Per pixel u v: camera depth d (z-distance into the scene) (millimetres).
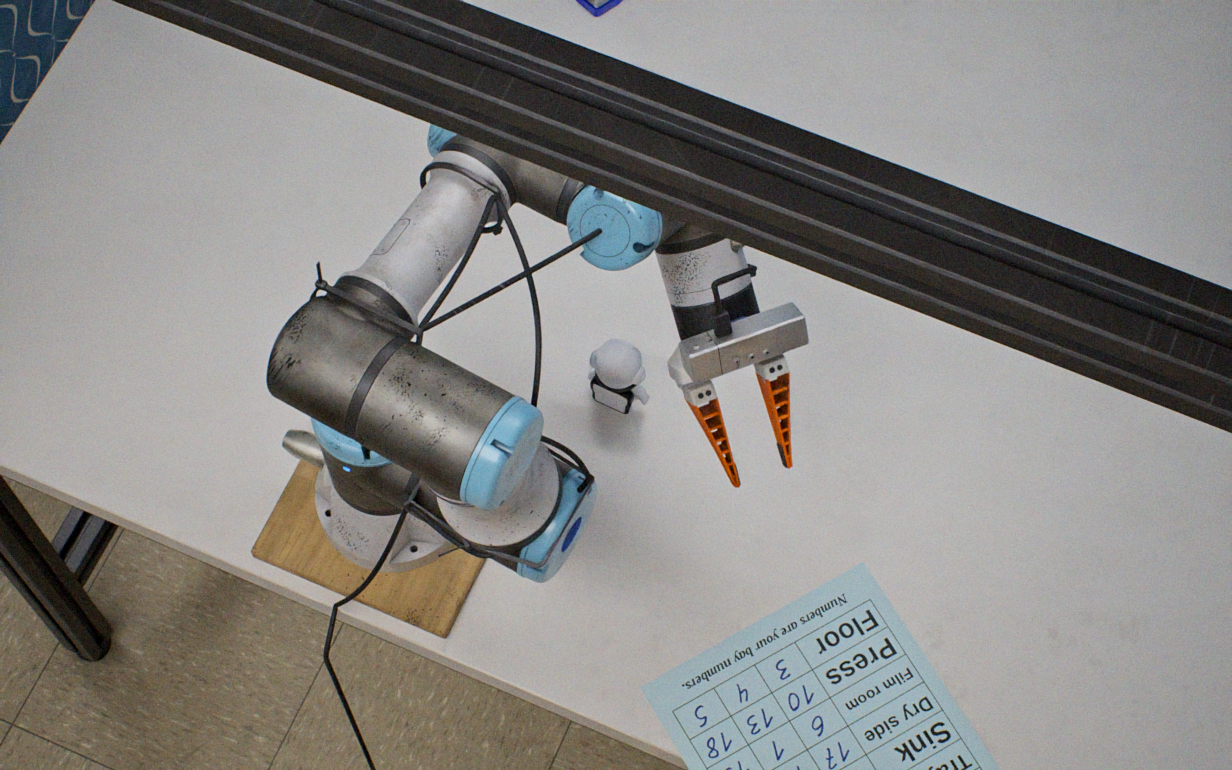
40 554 2157
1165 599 1686
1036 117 1878
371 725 2422
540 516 1460
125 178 1836
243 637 2464
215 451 1727
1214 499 1723
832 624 1671
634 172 843
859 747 1629
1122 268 799
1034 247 803
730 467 1538
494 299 1791
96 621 2378
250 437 1733
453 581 1669
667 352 1772
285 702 2432
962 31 1916
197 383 1753
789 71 1895
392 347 1288
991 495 1722
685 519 1708
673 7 1922
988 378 1767
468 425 1262
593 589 1681
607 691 1646
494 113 836
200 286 1792
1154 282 797
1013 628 1673
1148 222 1834
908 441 1741
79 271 1796
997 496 1721
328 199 1830
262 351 1767
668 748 1627
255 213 1823
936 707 1643
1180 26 1922
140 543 2512
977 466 1732
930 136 1868
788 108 1878
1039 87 1892
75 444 1728
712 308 1473
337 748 2409
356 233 1816
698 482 1722
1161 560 1700
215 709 2427
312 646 2461
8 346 1765
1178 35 1918
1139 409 1757
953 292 807
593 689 1646
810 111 1877
